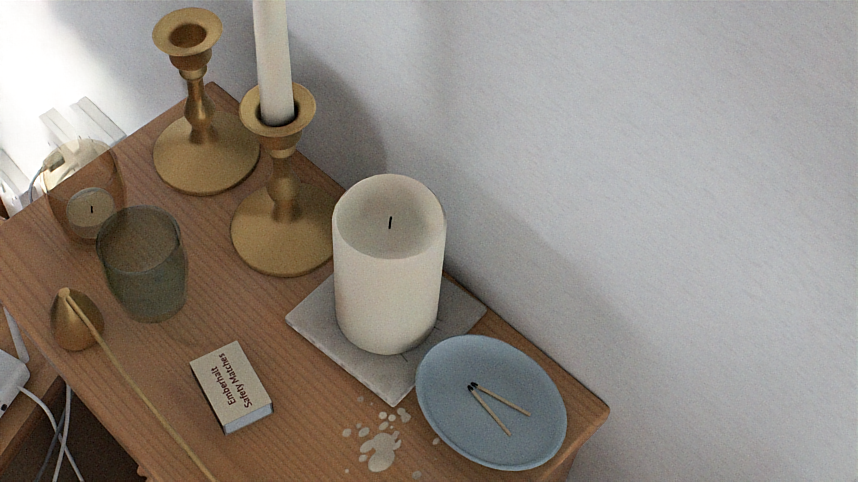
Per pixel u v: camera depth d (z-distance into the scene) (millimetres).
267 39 613
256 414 684
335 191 804
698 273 559
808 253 487
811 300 503
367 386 704
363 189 660
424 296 669
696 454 665
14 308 731
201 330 728
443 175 693
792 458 589
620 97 523
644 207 560
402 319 678
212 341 724
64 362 708
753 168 482
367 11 643
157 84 967
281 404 699
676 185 531
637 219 571
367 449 682
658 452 698
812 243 481
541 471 678
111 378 703
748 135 472
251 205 781
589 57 522
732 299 550
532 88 571
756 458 617
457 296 743
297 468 673
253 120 670
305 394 704
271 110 662
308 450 680
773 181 477
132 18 920
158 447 676
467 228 710
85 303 701
